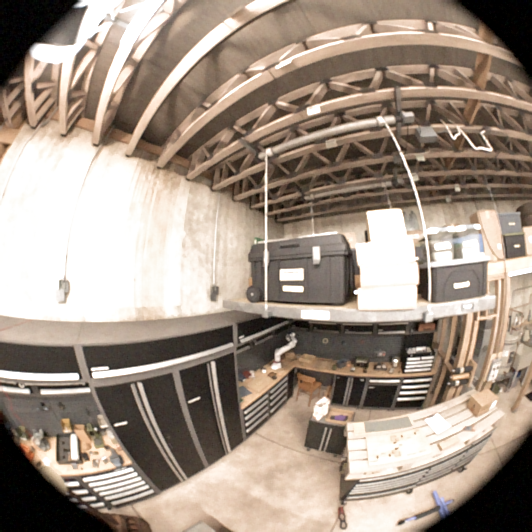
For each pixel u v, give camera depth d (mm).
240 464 1026
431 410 679
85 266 931
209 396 1315
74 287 803
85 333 654
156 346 1027
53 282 604
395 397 1709
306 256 1263
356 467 445
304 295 1265
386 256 857
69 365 373
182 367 1172
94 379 497
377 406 1846
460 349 948
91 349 568
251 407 1780
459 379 801
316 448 1225
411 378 1659
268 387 2190
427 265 761
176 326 1433
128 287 1327
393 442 551
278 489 598
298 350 3524
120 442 367
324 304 1273
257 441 1546
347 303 1225
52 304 560
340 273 1131
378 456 472
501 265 681
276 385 2389
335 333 2955
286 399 2636
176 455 684
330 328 3032
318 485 593
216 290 2322
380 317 841
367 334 2594
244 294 2871
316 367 2785
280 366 2899
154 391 872
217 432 1217
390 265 835
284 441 1541
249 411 1747
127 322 1209
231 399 1547
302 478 756
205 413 1199
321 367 2737
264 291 1464
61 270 695
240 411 1611
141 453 438
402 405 1562
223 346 1613
